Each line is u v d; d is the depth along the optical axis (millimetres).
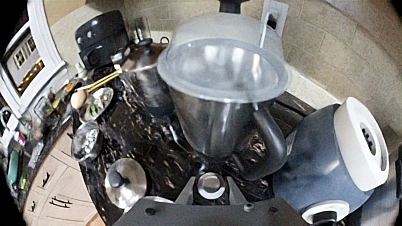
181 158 235
